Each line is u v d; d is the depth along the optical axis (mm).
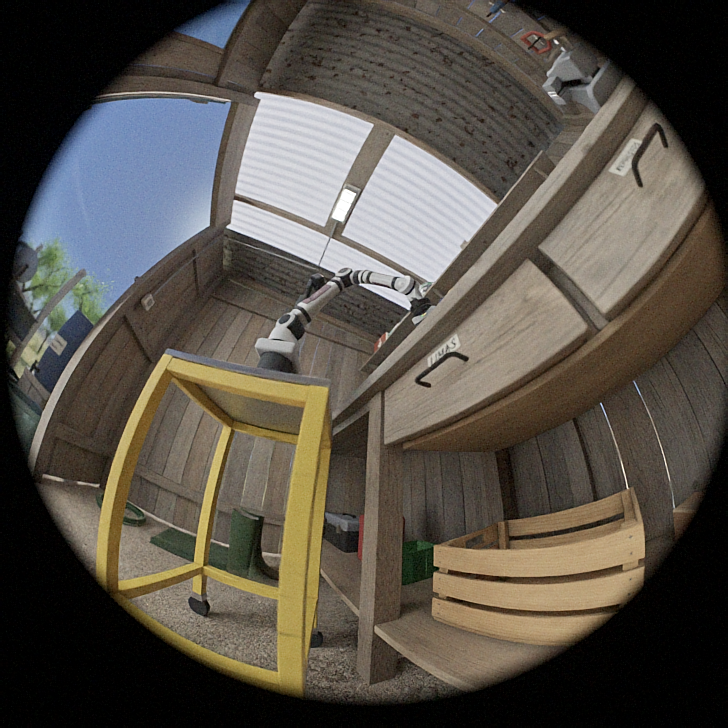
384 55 528
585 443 412
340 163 1177
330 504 1184
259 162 1149
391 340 1674
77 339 459
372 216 1474
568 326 174
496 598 125
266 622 186
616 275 119
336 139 1044
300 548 165
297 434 597
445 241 1541
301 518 194
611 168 98
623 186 90
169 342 1182
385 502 377
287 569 141
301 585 128
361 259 1762
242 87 524
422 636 112
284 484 1139
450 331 390
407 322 1518
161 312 1031
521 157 902
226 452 508
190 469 862
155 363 1034
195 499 746
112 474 119
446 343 387
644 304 110
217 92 389
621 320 140
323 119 920
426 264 1709
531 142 792
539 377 244
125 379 728
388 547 306
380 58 544
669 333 131
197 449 968
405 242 1594
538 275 229
